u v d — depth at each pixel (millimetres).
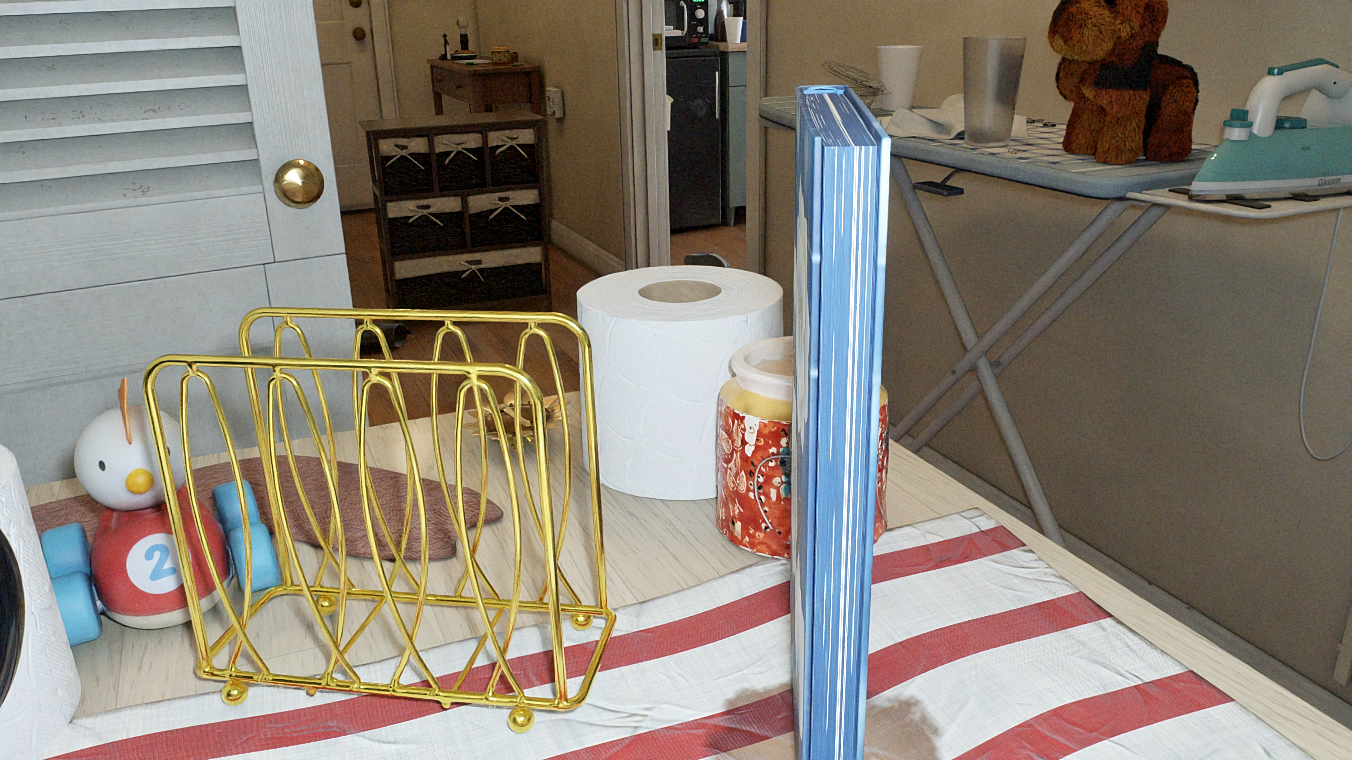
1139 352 1758
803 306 297
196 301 744
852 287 262
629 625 437
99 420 439
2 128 659
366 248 4829
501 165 3565
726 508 500
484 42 5487
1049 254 1918
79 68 677
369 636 435
